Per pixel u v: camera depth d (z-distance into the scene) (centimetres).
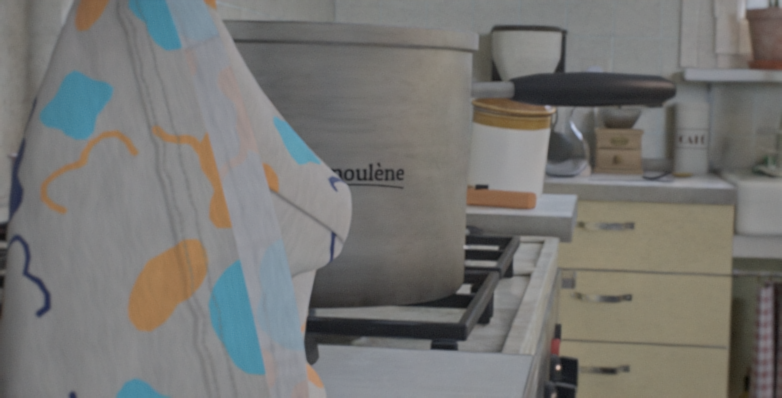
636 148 311.1
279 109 83.2
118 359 47.6
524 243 166.1
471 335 100.8
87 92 50.8
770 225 268.1
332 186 53.1
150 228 49.0
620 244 274.3
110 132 50.1
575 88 99.5
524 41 303.9
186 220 49.1
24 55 138.5
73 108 50.6
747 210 268.6
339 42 82.8
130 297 48.2
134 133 50.0
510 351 90.9
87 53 51.4
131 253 48.7
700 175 313.3
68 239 48.8
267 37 82.6
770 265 327.4
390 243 85.6
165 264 48.7
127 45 50.8
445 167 88.6
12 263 49.4
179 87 49.9
